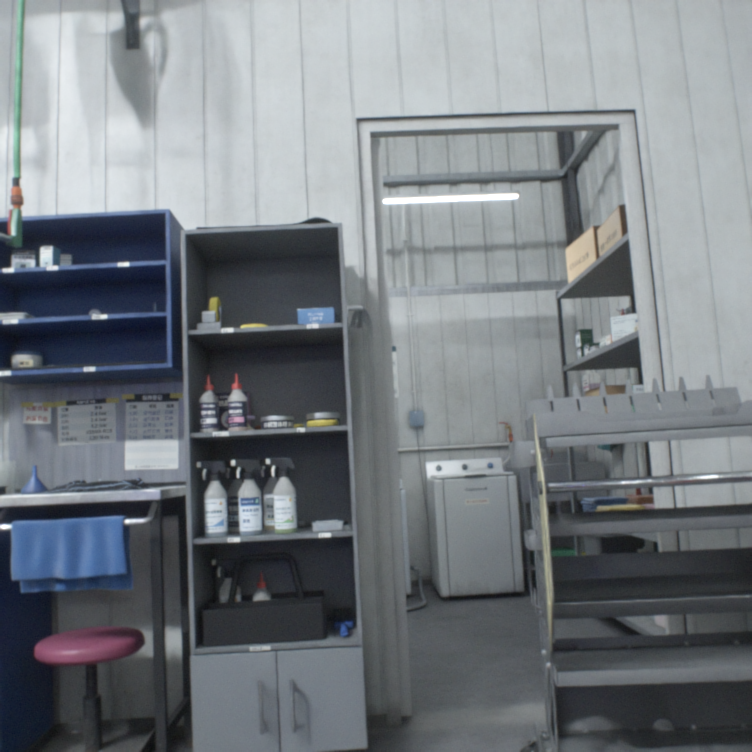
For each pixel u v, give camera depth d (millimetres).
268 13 2888
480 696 2851
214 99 2838
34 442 2628
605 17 2921
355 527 2265
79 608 2592
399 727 2560
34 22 2862
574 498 4316
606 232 3772
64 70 2840
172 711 2556
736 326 2776
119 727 2441
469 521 4901
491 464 5420
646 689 2086
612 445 4905
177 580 2612
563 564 2163
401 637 2684
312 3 2898
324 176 2810
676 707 2069
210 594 2477
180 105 2832
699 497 2692
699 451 2713
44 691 2437
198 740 2159
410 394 5680
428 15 2903
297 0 2898
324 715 2177
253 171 2806
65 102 2823
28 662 2334
